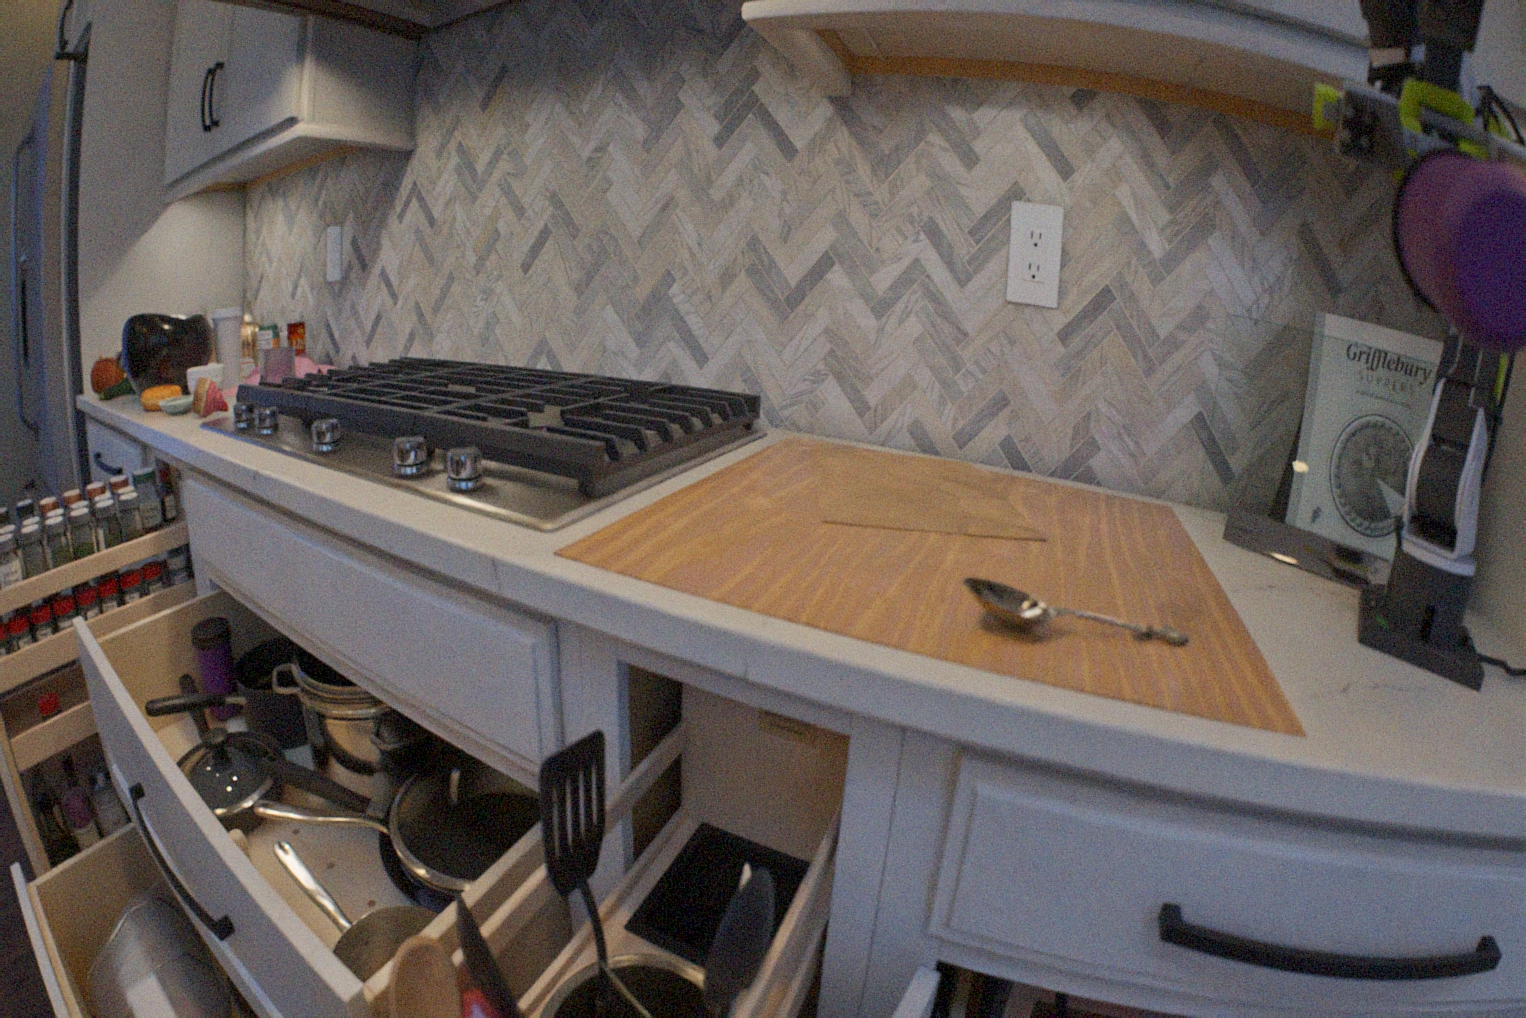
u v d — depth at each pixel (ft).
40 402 4.270
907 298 3.270
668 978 1.719
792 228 3.440
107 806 2.717
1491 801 0.840
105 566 2.706
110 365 4.248
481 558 1.828
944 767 1.523
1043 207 2.902
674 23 3.465
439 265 4.509
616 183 3.803
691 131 3.555
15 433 5.570
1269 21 1.604
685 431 2.833
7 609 2.081
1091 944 1.372
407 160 4.494
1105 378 2.947
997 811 1.415
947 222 3.118
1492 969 0.832
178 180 4.632
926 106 3.040
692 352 3.804
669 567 1.801
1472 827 0.867
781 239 3.473
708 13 3.376
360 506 2.070
